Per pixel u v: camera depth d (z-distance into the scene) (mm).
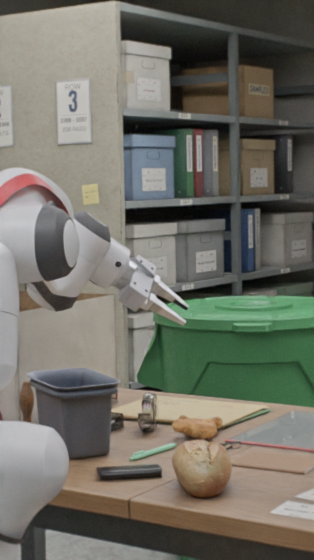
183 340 3622
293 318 3500
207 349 3561
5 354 1448
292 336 3521
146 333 4512
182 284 4711
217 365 3568
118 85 4271
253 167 5209
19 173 1639
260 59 6061
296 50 5736
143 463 2039
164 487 1876
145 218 5436
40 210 1564
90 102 4340
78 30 4346
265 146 5286
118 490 1864
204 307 3852
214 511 1734
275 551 1727
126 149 4397
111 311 2576
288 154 5539
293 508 1737
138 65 4404
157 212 6521
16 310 1482
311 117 5924
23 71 4516
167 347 3708
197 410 2446
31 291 1933
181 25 4723
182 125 5231
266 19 6020
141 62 4421
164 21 4595
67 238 1552
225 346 3532
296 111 5970
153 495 1830
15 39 4524
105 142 4322
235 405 2491
